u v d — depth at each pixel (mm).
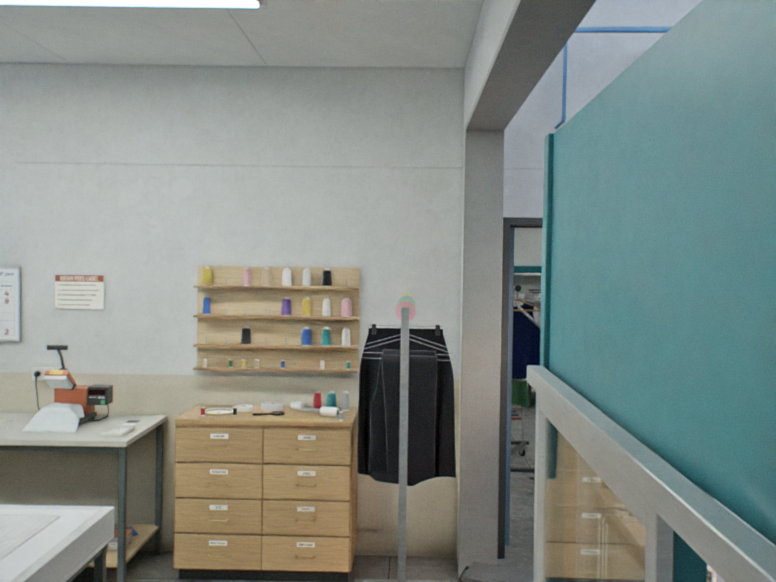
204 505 4392
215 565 4400
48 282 4861
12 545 2635
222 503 4389
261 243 4820
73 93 4823
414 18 3811
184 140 4814
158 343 4855
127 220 4837
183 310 4845
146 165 4824
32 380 4881
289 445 4369
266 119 4797
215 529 4394
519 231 10545
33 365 4879
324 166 4796
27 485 4901
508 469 5038
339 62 4666
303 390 4840
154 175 4825
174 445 4870
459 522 4507
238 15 3808
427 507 4841
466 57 4515
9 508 3030
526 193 4769
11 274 4843
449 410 3604
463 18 3802
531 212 4772
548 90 4748
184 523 4398
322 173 4798
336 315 4799
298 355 4812
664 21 4718
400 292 4807
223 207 4820
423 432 3310
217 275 4811
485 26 3429
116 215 4838
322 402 4839
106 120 4822
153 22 3947
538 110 4753
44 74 4824
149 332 4854
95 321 4861
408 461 3310
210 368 4735
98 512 2987
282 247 4817
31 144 4839
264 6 3400
